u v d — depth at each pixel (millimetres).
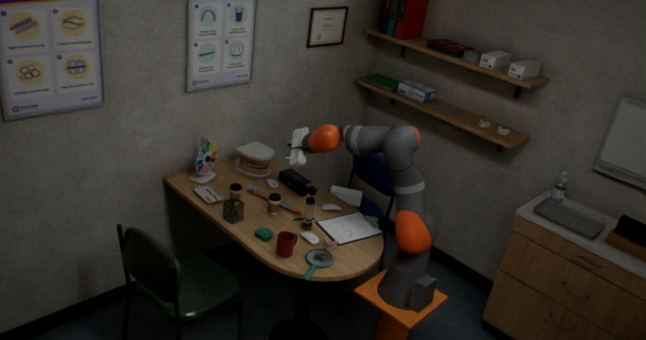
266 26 3115
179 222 3260
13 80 2269
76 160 2623
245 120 3300
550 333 2972
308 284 2854
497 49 3260
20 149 2412
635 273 2570
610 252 2666
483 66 3096
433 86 3646
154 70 2722
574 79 2980
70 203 2695
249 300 3324
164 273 2339
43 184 2555
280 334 3089
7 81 2254
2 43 2183
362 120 4160
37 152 2472
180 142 3021
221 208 2823
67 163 2597
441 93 3614
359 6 3605
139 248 2430
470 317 3461
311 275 2430
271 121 3462
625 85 2804
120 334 2946
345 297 3470
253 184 3095
